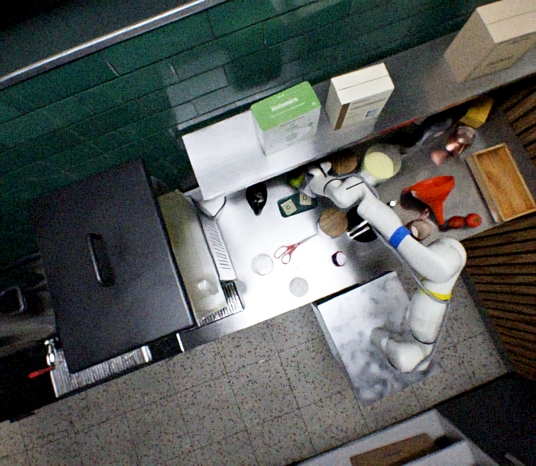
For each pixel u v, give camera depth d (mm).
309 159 725
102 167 762
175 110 661
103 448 1893
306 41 613
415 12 650
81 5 391
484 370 1857
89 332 520
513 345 1703
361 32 647
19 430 1937
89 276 537
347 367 1173
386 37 696
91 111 571
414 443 1647
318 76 744
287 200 1179
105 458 1883
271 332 1964
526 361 1637
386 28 665
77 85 502
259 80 674
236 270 1146
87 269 539
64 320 525
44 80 470
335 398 1875
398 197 1161
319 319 1830
